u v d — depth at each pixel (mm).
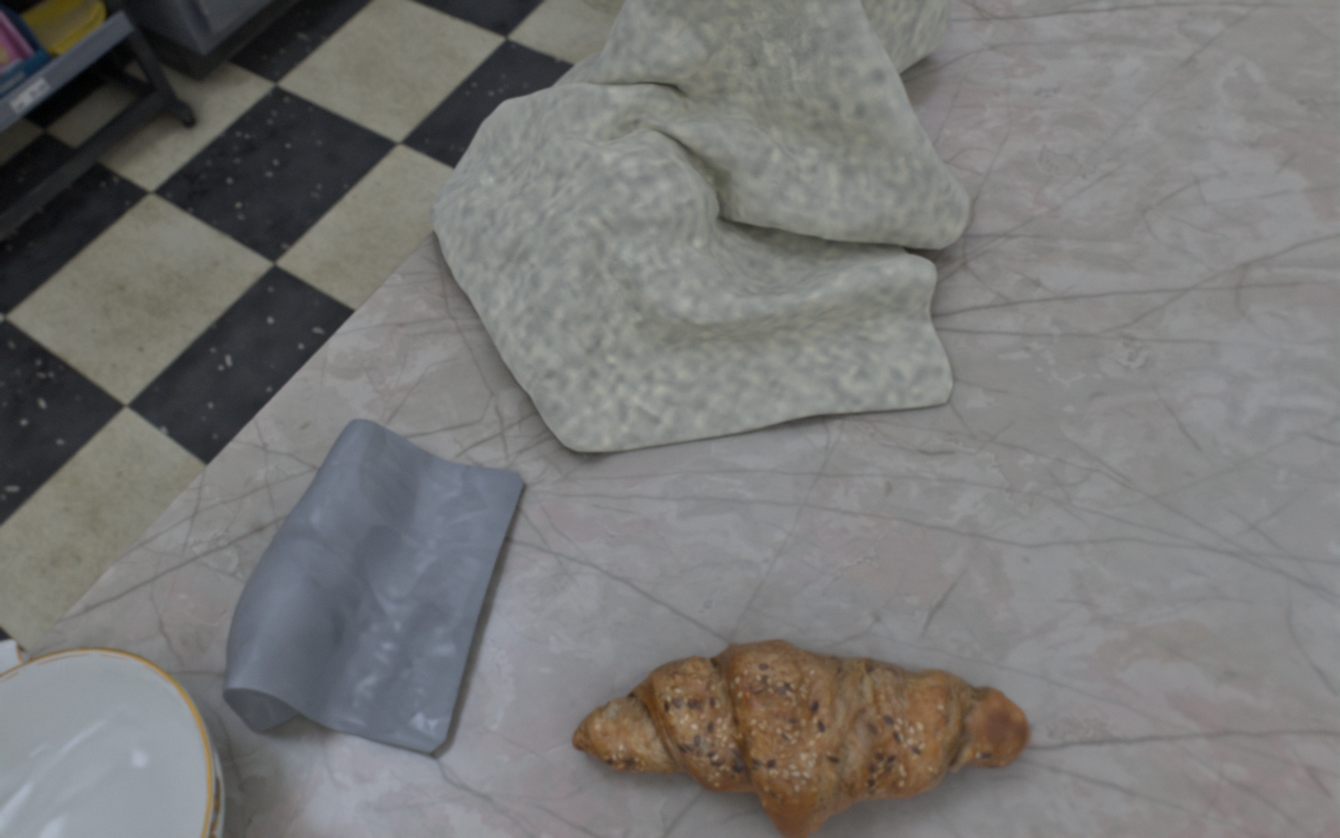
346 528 444
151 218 1705
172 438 1439
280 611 412
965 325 501
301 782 417
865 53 469
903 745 362
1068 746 388
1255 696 391
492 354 529
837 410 477
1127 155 550
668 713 378
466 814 402
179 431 1444
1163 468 446
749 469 471
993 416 471
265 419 524
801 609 431
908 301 494
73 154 1697
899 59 582
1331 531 423
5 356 1569
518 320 501
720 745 370
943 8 583
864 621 425
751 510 459
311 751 424
